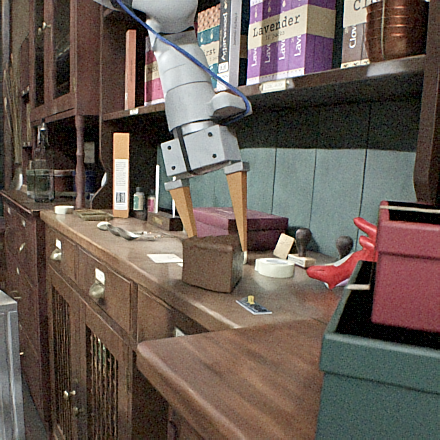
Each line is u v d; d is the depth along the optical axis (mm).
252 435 248
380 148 789
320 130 915
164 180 1579
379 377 209
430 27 480
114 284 939
